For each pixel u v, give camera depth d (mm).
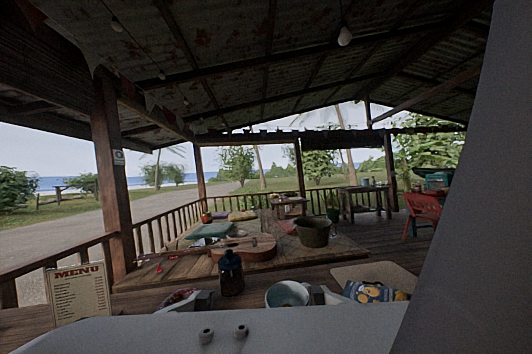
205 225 1822
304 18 1278
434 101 3285
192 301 111
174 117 1750
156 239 2497
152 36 1092
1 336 364
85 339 68
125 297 466
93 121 1010
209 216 1959
